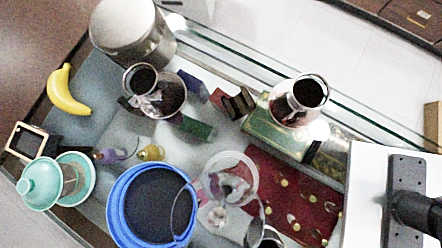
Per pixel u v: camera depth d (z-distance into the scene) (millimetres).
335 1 1332
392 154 306
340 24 1329
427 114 1152
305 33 1326
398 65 1250
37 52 399
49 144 326
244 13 1380
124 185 323
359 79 1243
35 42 405
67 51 394
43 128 350
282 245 226
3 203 1055
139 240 306
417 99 1198
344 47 1292
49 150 330
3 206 1038
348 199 299
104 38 277
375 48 1281
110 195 299
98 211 337
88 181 329
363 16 1318
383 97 1212
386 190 298
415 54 1260
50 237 1056
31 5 429
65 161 338
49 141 325
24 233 976
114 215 305
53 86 338
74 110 334
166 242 309
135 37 274
